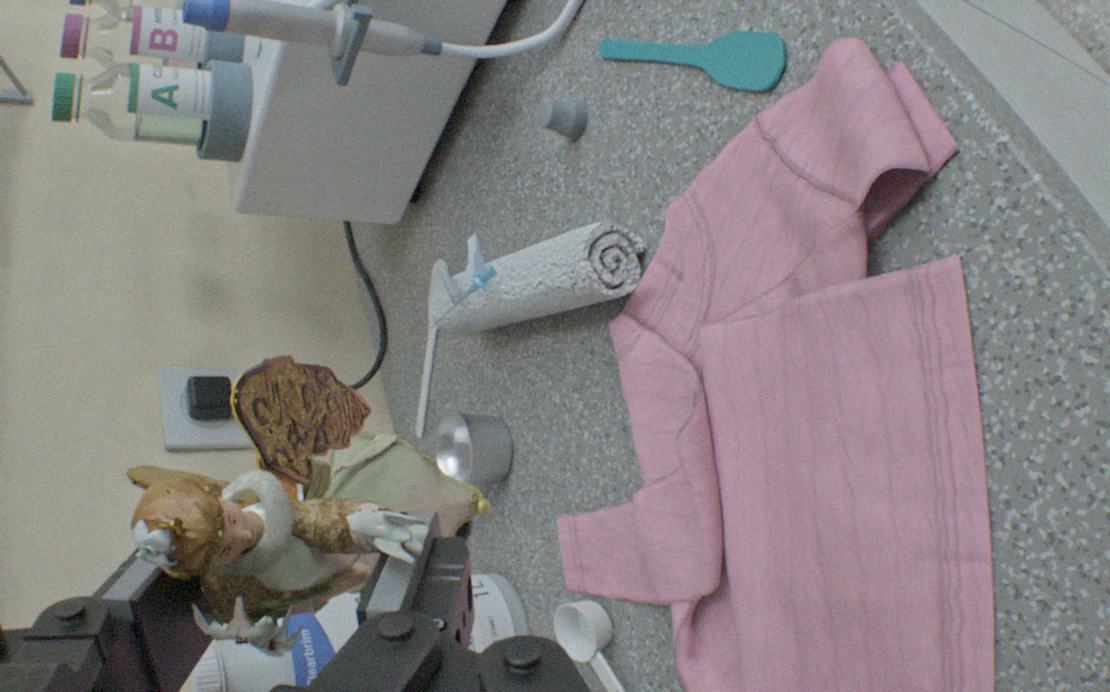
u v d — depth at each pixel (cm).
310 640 50.7
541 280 49.2
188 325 78.6
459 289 58.6
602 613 50.1
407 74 62.2
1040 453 28.4
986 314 30.4
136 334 75.3
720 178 42.7
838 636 35.3
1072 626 26.8
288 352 82.1
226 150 63.6
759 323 39.7
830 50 34.8
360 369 84.8
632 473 49.0
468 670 11.3
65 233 78.0
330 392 18.9
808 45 37.9
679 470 44.4
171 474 16.7
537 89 58.5
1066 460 27.5
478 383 65.4
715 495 41.0
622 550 49.3
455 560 14.4
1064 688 26.7
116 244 80.1
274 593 14.8
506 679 10.4
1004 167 29.7
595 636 48.8
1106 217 45.3
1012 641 28.8
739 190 41.5
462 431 63.7
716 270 43.0
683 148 45.5
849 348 34.5
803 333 36.5
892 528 33.5
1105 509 26.1
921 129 32.5
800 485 36.4
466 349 67.2
